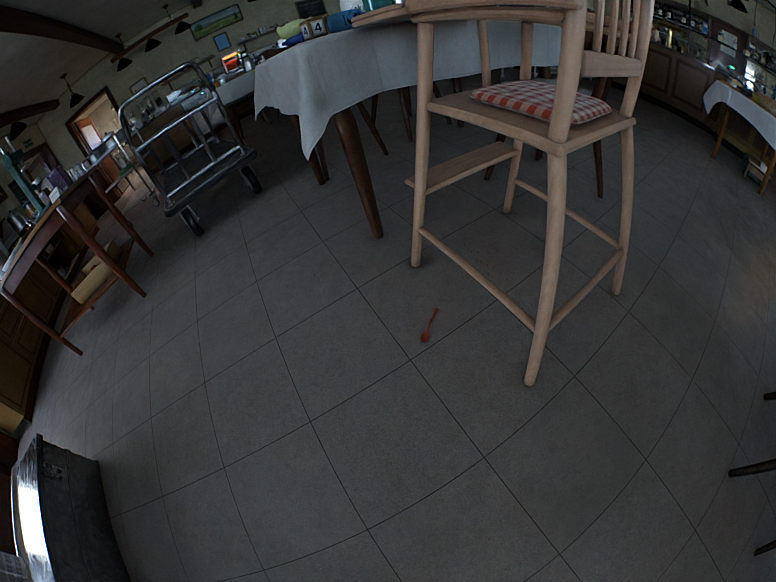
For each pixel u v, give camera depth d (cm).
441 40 57.4
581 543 37.8
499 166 126.8
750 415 30.5
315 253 113.1
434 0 26.1
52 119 190.4
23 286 125.8
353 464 63.2
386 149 153.3
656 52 134.5
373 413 70.4
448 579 41.6
